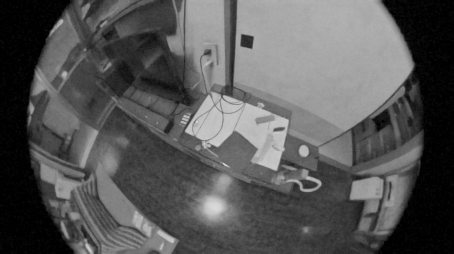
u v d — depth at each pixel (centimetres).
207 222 75.0
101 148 99.9
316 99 48.6
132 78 60.4
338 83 34.4
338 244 41.1
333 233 53.0
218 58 53.9
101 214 49.6
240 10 30.2
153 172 92.9
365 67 19.6
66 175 43.2
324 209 70.9
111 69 58.5
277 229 69.2
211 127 47.5
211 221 75.5
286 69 44.9
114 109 127.9
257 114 50.1
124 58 42.3
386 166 33.6
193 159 99.7
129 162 95.5
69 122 95.8
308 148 69.2
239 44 44.5
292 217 73.0
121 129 112.9
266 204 81.2
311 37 27.2
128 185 84.3
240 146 42.3
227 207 81.3
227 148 43.1
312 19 21.3
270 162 40.9
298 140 72.1
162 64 38.3
